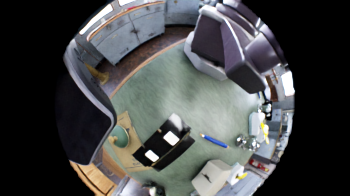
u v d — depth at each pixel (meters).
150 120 0.185
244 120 0.201
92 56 0.690
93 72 0.678
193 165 0.170
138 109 0.187
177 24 1.274
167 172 0.162
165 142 0.122
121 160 0.151
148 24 0.787
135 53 1.160
